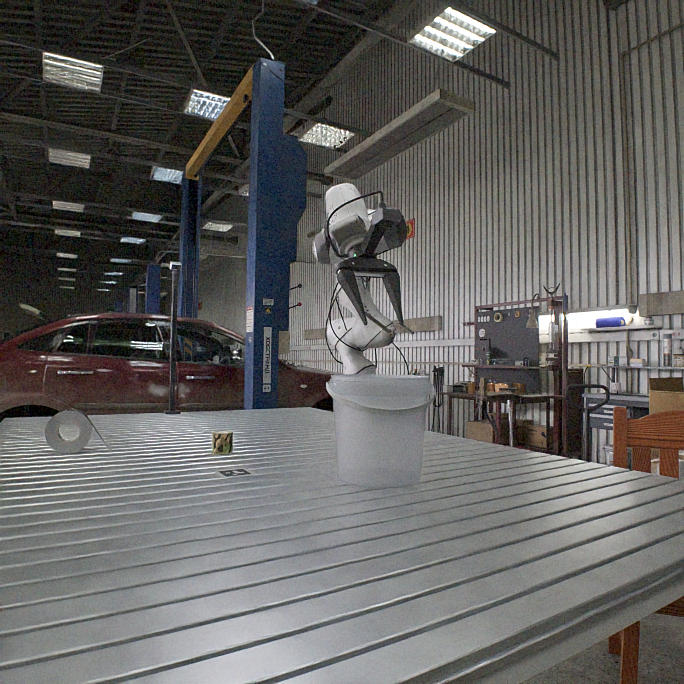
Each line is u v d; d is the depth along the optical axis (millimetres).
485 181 6171
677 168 4163
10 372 3553
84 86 5397
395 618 436
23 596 454
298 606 456
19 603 441
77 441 1161
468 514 743
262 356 3925
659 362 4282
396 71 7919
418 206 7345
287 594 480
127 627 409
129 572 519
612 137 4675
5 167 9328
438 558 574
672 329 4195
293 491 867
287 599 470
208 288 17906
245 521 698
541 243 5412
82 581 492
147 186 15086
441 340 6750
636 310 4410
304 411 2215
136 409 3982
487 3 6165
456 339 6494
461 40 4549
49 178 12854
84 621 423
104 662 358
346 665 365
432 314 7007
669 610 1382
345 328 1689
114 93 5615
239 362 5618
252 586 504
